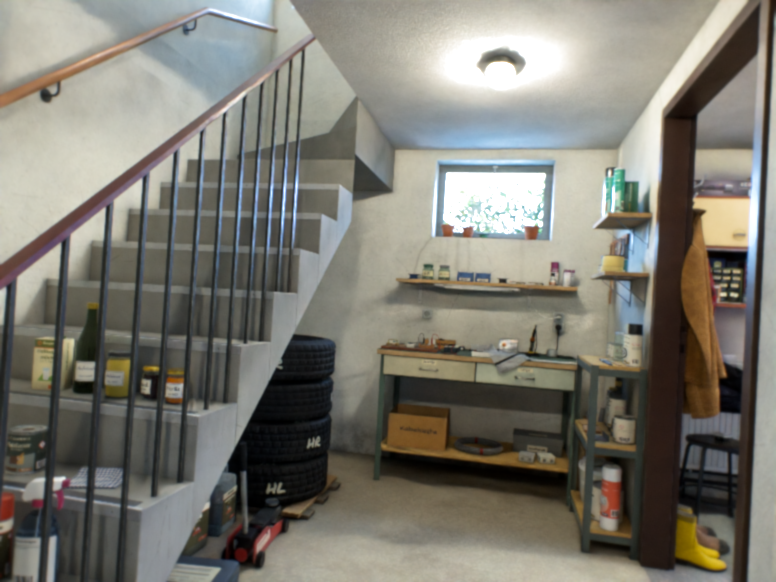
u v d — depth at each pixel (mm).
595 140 3450
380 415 3378
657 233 2455
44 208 2230
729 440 3005
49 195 2251
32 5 2124
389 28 2185
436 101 2946
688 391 2467
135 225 2709
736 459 3288
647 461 2427
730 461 3073
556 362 3135
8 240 2079
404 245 3907
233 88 3649
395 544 2497
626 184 2665
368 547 2450
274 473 2726
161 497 1438
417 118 3237
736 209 3147
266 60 4098
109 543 1363
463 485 3368
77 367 1792
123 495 1322
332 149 3088
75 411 1667
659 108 2583
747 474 1446
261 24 3818
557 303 3668
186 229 2647
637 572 2366
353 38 2287
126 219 2708
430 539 2572
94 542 1373
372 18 2115
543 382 3154
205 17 3282
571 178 3672
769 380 1366
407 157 3921
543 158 3716
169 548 1471
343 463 3668
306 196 2767
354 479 3358
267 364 2015
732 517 3090
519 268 3729
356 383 3954
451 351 3367
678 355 2413
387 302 3921
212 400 1816
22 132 2112
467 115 3134
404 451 3349
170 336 2013
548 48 2272
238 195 1790
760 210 1458
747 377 1467
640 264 2786
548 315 3679
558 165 3693
